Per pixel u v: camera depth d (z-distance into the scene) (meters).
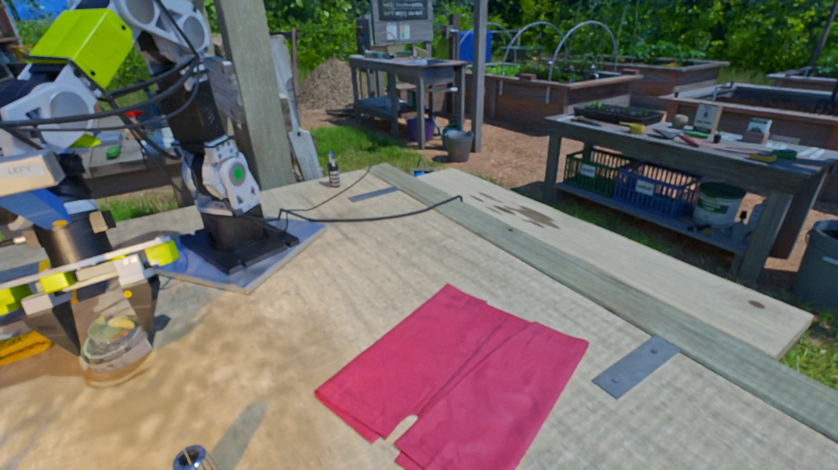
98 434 0.399
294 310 0.565
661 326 0.514
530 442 0.376
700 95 3.957
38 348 0.499
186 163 0.606
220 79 1.018
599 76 5.574
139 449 0.384
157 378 0.460
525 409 0.409
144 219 0.844
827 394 0.417
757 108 3.256
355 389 0.435
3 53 3.814
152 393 0.442
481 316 0.542
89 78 0.421
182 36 0.512
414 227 0.784
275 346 0.503
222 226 0.646
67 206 0.418
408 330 0.517
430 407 0.413
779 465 0.357
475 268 0.650
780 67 8.292
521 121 5.390
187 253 0.684
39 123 0.368
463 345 0.494
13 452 0.384
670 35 9.691
